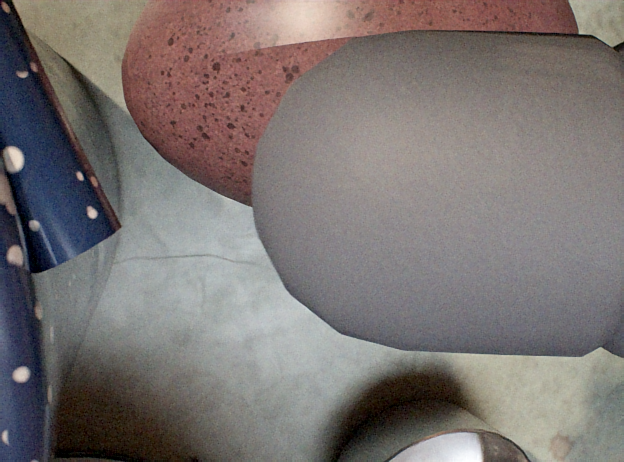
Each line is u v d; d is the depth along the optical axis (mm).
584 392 170
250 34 89
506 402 165
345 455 152
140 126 107
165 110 98
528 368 165
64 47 132
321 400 156
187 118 97
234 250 146
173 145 102
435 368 160
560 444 171
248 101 91
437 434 135
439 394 161
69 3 131
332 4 86
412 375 159
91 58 134
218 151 98
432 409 150
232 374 151
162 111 99
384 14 85
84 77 134
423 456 162
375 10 85
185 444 151
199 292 146
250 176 99
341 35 86
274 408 154
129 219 141
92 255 89
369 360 156
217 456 153
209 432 152
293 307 151
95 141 110
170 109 98
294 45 87
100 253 99
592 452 174
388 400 159
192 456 152
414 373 159
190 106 95
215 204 144
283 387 153
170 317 146
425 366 159
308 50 87
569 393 169
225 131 95
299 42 87
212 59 91
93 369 145
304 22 86
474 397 163
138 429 149
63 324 65
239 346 150
